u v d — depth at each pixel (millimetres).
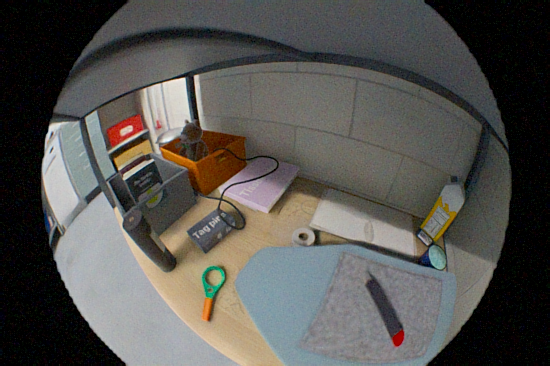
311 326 194
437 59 72
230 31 148
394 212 503
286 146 736
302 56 333
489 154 169
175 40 99
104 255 508
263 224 504
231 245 438
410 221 459
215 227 434
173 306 268
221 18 90
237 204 575
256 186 545
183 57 226
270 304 234
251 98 686
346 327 183
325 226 474
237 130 832
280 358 150
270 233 477
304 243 417
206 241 397
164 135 869
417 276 227
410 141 438
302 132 658
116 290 382
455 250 322
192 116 825
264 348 216
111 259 510
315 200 592
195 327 237
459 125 275
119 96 398
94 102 200
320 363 135
